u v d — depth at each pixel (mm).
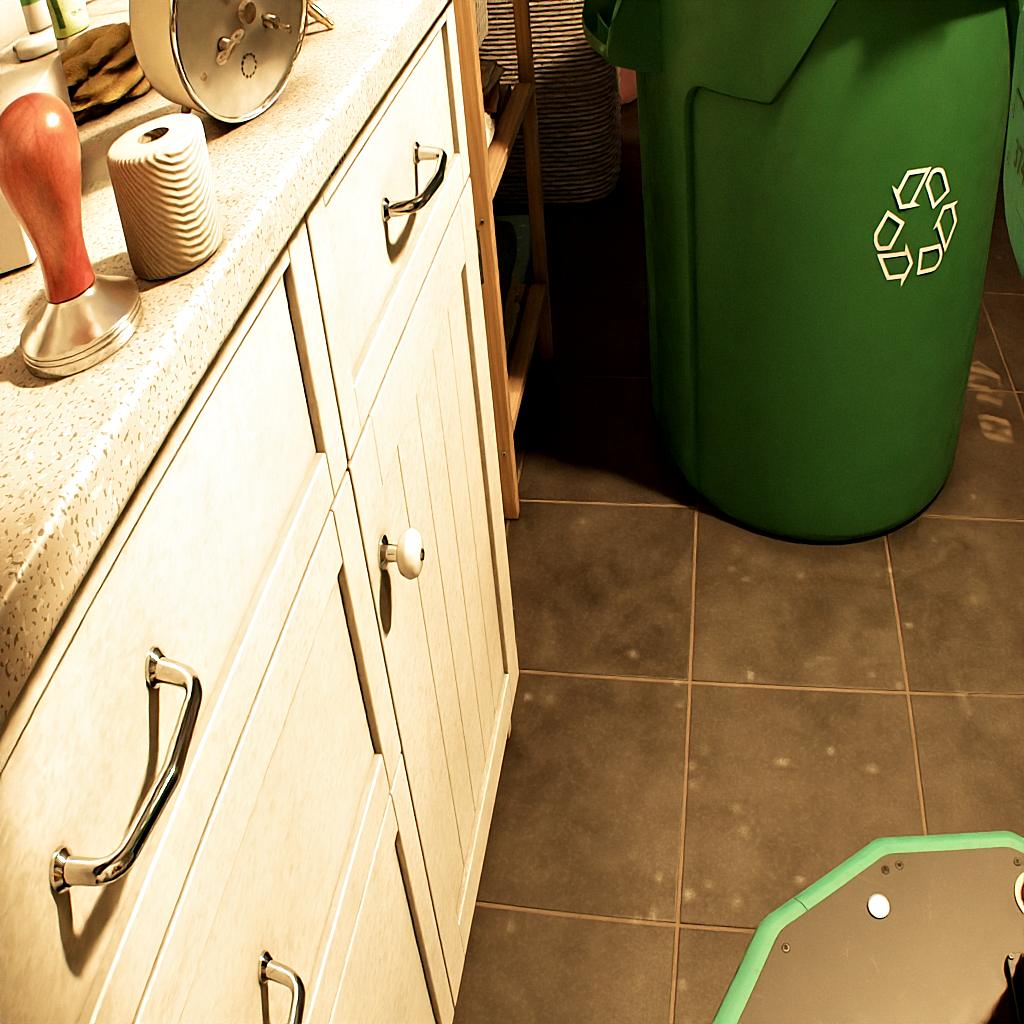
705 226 1409
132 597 427
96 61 635
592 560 1607
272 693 563
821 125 1218
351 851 706
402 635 811
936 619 1418
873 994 790
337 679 684
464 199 977
